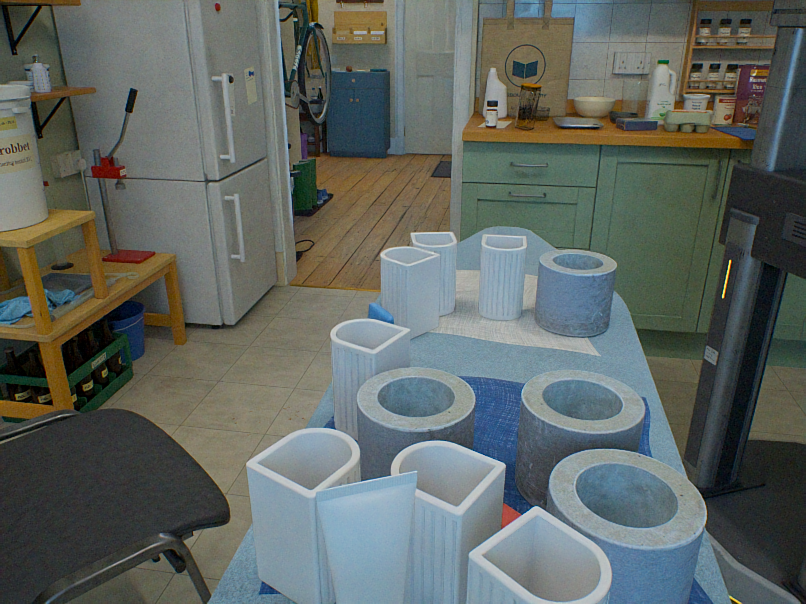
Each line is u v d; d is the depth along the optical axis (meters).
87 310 2.140
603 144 2.314
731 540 1.387
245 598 0.472
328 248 4.009
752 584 1.301
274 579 0.474
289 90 4.137
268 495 0.443
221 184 2.659
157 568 1.643
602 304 0.856
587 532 0.409
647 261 2.491
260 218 3.089
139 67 2.508
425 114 6.774
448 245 0.894
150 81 2.521
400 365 0.644
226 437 2.166
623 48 2.739
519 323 0.909
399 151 6.921
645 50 2.727
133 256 2.599
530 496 0.560
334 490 0.371
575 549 0.386
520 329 0.891
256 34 2.900
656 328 2.578
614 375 0.774
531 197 2.467
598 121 2.479
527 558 0.411
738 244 1.308
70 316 2.096
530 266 1.126
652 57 2.733
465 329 0.890
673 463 0.619
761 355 1.399
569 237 2.500
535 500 0.556
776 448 1.689
